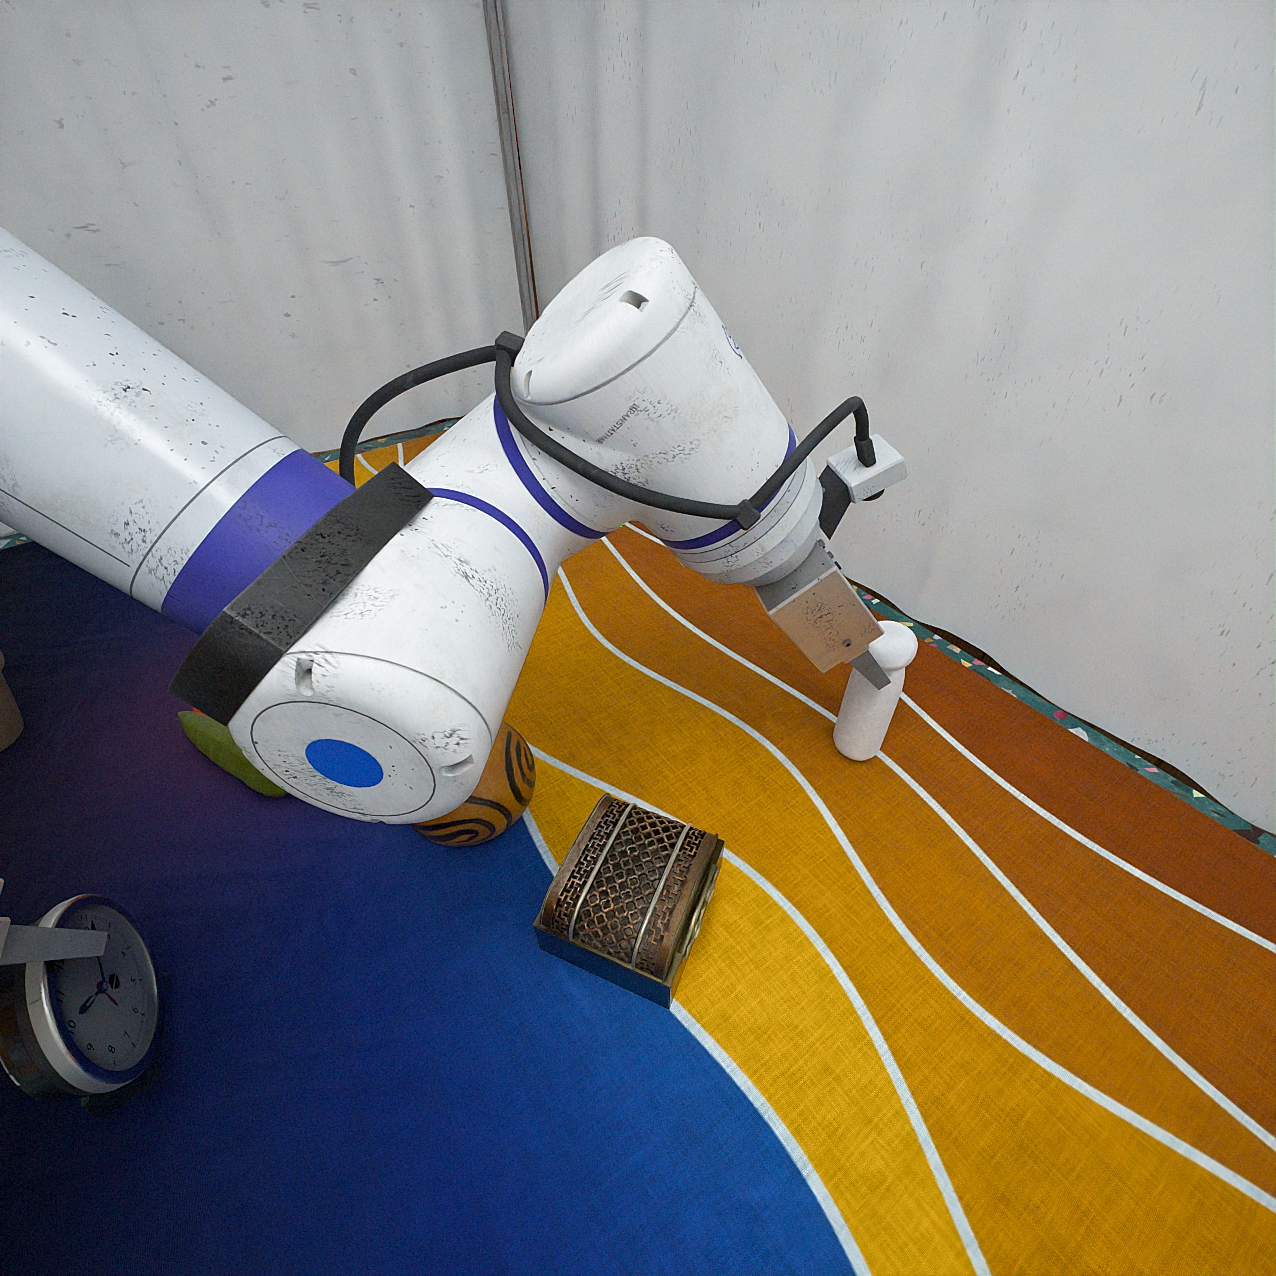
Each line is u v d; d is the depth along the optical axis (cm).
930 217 56.7
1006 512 61.9
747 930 47.5
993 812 54.9
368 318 104.9
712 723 62.9
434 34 90.3
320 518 23.8
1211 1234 34.7
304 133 88.2
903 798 56.1
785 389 78.3
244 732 23.4
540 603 31.9
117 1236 35.1
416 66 91.7
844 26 56.2
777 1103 39.4
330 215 94.8
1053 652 62.9
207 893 50.1
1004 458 59.5
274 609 21.7
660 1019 43.0
